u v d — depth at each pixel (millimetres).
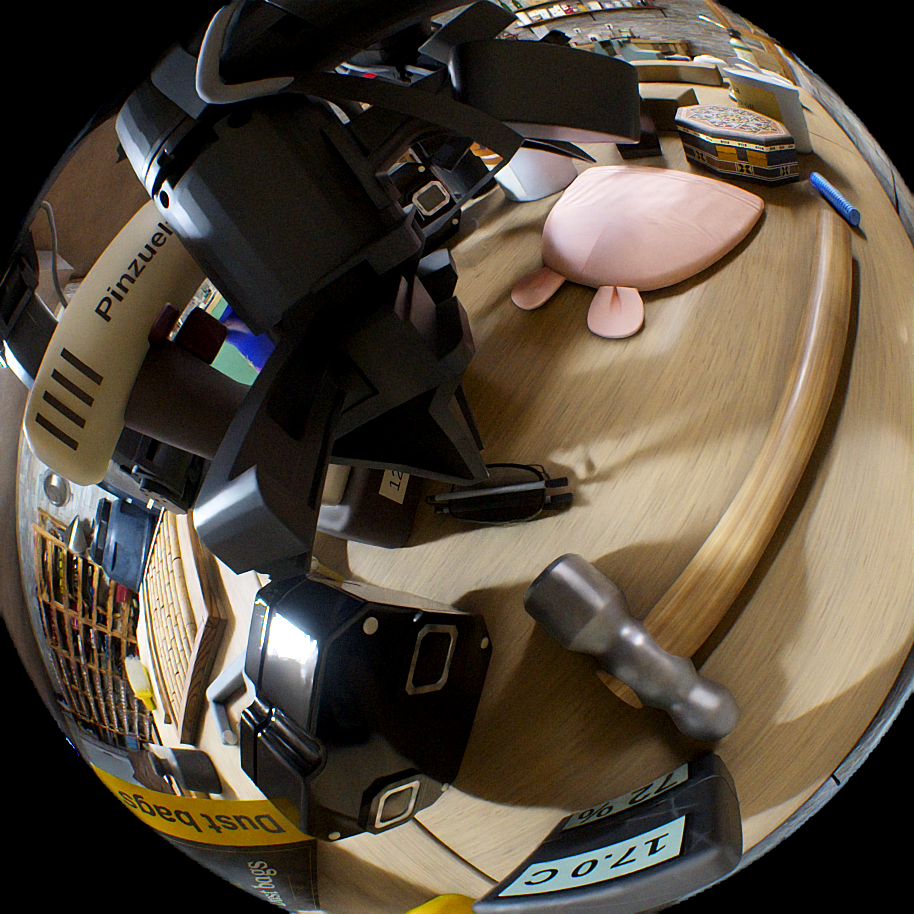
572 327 202
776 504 94
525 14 1693
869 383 90
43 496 923
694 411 146
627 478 151
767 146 123
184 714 226
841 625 67
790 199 144
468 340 76
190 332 116
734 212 156
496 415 203
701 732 73
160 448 225
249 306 73
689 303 167
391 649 96
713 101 247
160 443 226
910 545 51
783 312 132
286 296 72
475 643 134
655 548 132
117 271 66
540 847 61
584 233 205
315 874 84
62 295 94
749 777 56
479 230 308
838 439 98
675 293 174
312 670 74
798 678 70
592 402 176
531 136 82
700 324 159
